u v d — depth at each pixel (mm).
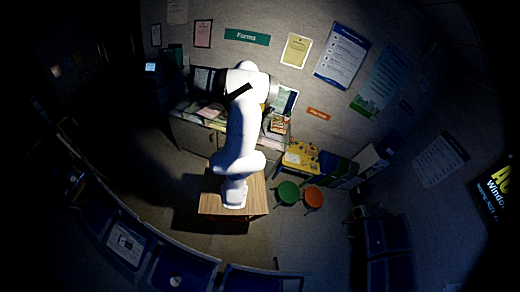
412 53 451
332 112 1275
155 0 561
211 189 705
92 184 663
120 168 1134
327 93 1139
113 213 539
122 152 1301
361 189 1742
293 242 1135
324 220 1384
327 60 901
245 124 307
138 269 345
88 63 891
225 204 654
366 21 507
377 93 921
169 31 894
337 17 591
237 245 1023
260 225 1235
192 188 1351
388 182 1218
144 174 1242
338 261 952
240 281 535
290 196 1301
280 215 1365
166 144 1681
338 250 1067
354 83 961
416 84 613
